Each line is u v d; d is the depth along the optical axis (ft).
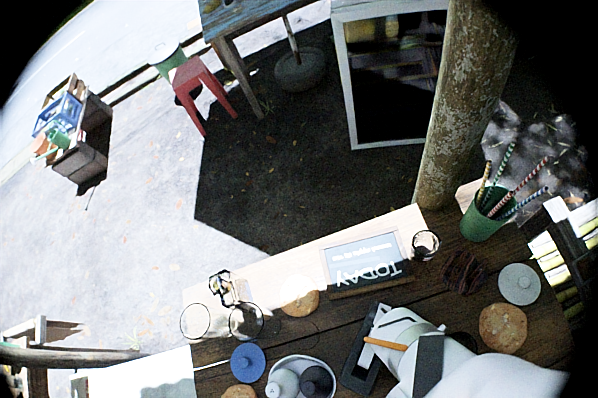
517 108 4.851
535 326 1.393
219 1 4.957
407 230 1.816
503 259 1.572
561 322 1.346
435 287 1.644
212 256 5.742
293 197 5.655
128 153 7.941
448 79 0.945
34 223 8.450
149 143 7.776
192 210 6.349
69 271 6.996
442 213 1.784
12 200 9.730
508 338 1.402
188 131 7.406
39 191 9.068
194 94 7.963
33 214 8.675
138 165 7.571
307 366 1.695
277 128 6.452
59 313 6.593
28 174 9.858
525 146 4.565
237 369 1.798
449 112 1.055
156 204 6.783
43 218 8.341
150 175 7.247
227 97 7.427
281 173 5.958
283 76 6.466
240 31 4.765
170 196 6.728
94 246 6.993
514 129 4.722
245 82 5.710
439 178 1.465
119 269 6.421
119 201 7.287
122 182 7.536
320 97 6.405
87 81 10.614
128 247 6.575
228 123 7.025
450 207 1.781
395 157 5.283
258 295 1.971
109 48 11.257
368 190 5.212
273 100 6.835
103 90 9.713
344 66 3.803
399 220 1.856
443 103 1.053
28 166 9.961
